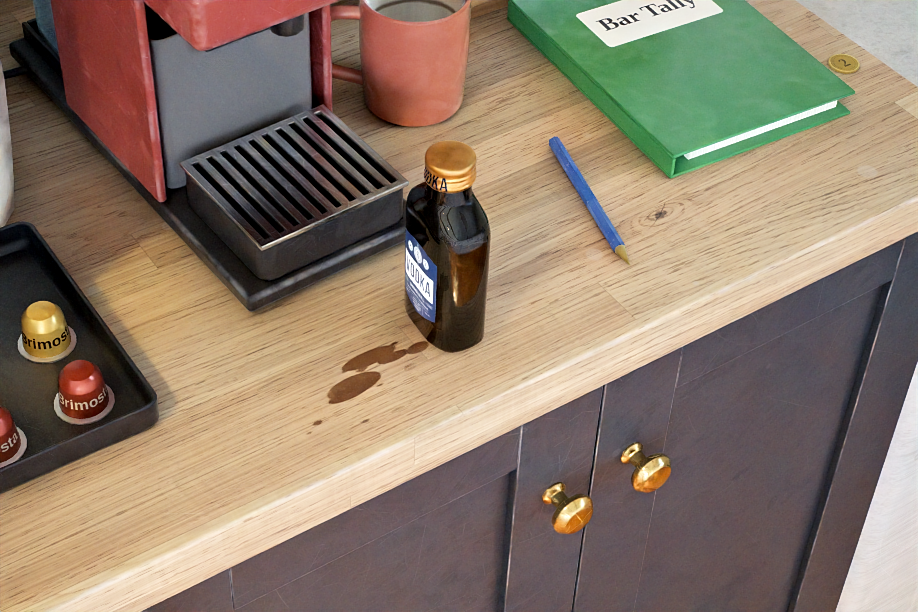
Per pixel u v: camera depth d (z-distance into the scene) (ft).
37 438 3.255
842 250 3.859
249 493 3.191
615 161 3.974
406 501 3.559
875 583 5.732
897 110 4.164
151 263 3.653
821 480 4.820
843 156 4.020
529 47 4.305
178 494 3.183
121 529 3.116
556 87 4.182
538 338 3.527
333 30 4.328
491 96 4.144
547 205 3.846
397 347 3.492
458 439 3.406
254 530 3.187
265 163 3.630
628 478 4.074
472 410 3.374
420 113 3.999
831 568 5.212
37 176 3.855
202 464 3.239
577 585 4.269
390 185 3.591
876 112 4.155
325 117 3.769
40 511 3.140
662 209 3.851
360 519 3.498
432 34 3.838
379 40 3.874
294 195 3.555
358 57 4.245
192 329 3.509
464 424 3.385
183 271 3.638
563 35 4.224
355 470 3.260
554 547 4.070
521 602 4.145
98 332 3.452
